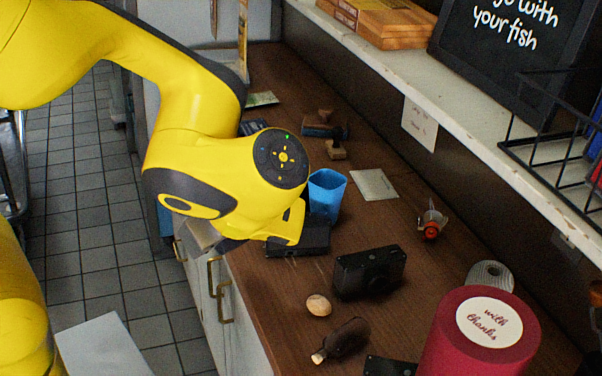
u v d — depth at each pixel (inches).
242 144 22.55
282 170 22.58
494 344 16.39
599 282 26.90
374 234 41.54
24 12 15.66
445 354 16.74
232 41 74.88
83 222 96.47
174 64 22.87
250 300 35.29
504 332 16.81
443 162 44.92
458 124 27.91
